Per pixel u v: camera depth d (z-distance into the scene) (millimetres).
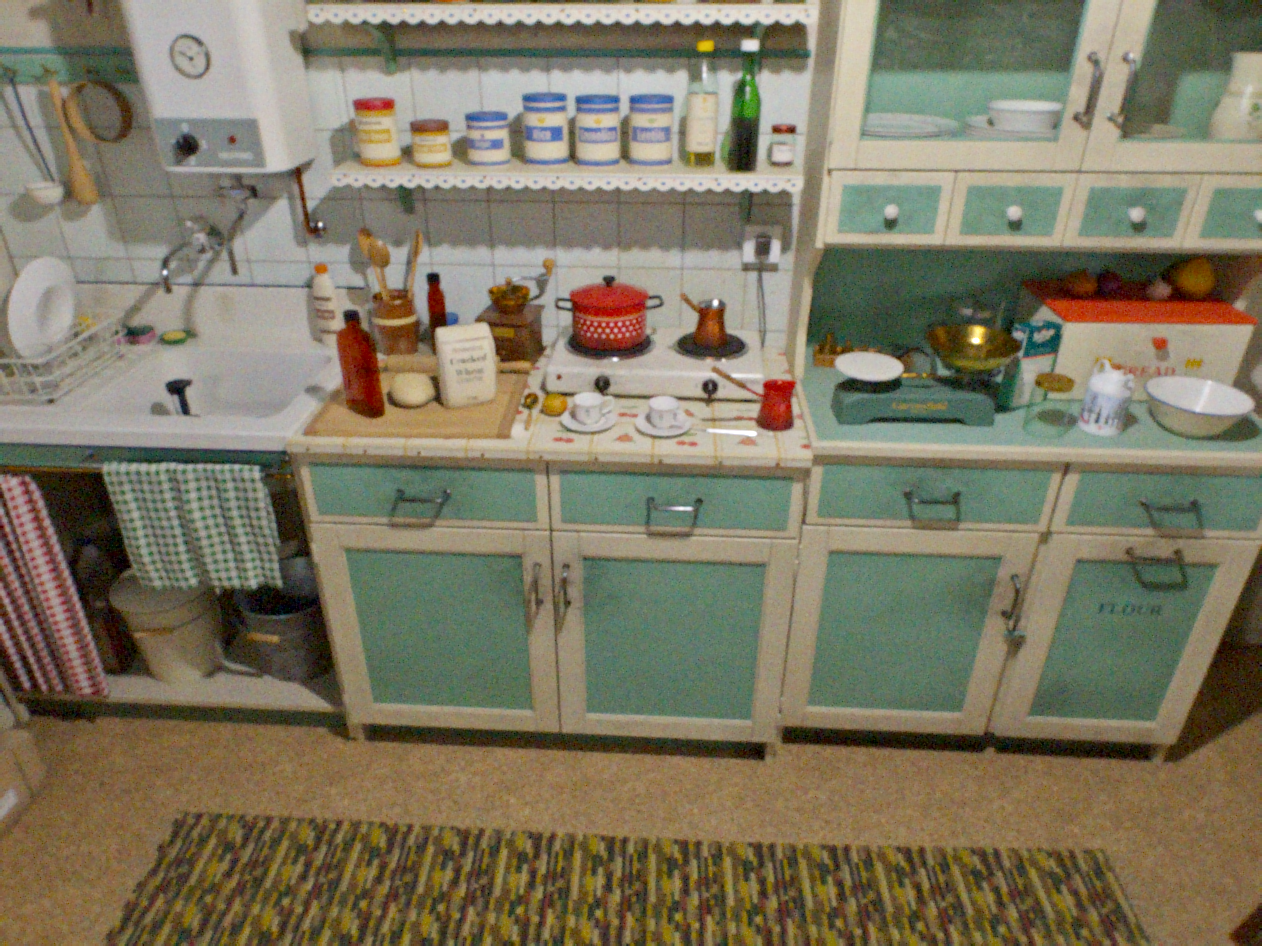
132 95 1941
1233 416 1623
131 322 2196
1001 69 1802
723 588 1835
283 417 1792
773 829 1932
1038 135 1602
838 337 2107
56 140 2000
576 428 1709
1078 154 1587
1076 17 1748
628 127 1907
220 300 2151
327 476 1750
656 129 1770
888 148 1602
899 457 1711
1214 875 1833
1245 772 2072
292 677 2184
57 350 1831
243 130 1723
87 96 1914
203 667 2204
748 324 2110
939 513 1765
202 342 2163
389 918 1745
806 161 1880
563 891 1796
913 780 2051
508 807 1985
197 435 1738
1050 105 1712
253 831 1924
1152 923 1739
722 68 1838
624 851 1879
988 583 1852
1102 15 1478
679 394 1836
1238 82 1633
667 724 2028
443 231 2046
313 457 1733
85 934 1722
